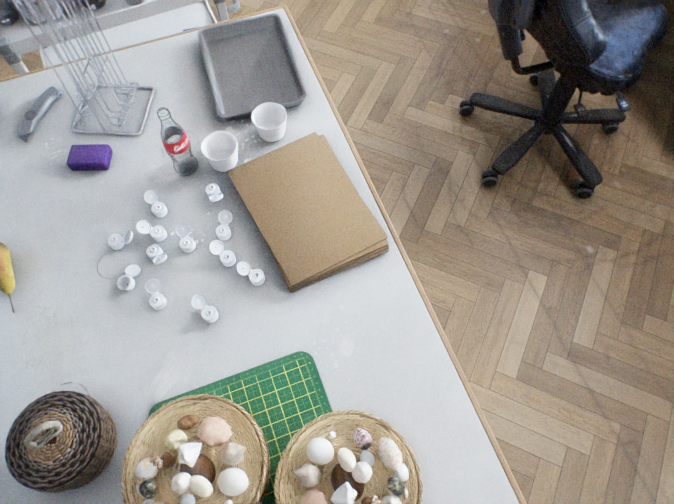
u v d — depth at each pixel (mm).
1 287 983
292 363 943
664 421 1714
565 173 2156
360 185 1114
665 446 1680
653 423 1712
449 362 941
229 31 1312
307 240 1023
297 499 749
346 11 2612
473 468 862
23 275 1034
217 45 1307
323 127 1186
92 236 1071
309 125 1189
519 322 1874
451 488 849
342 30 2553
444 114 2307
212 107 1218
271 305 996
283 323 980
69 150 1170
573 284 1936
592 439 1694
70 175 1140
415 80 2399
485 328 1867
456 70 2422
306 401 912
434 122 2288
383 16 2591
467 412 902
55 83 1262
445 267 1976
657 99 2322
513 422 1722
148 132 1189
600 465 1659
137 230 1044
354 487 740
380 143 2242
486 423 893
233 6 1485
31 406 830
